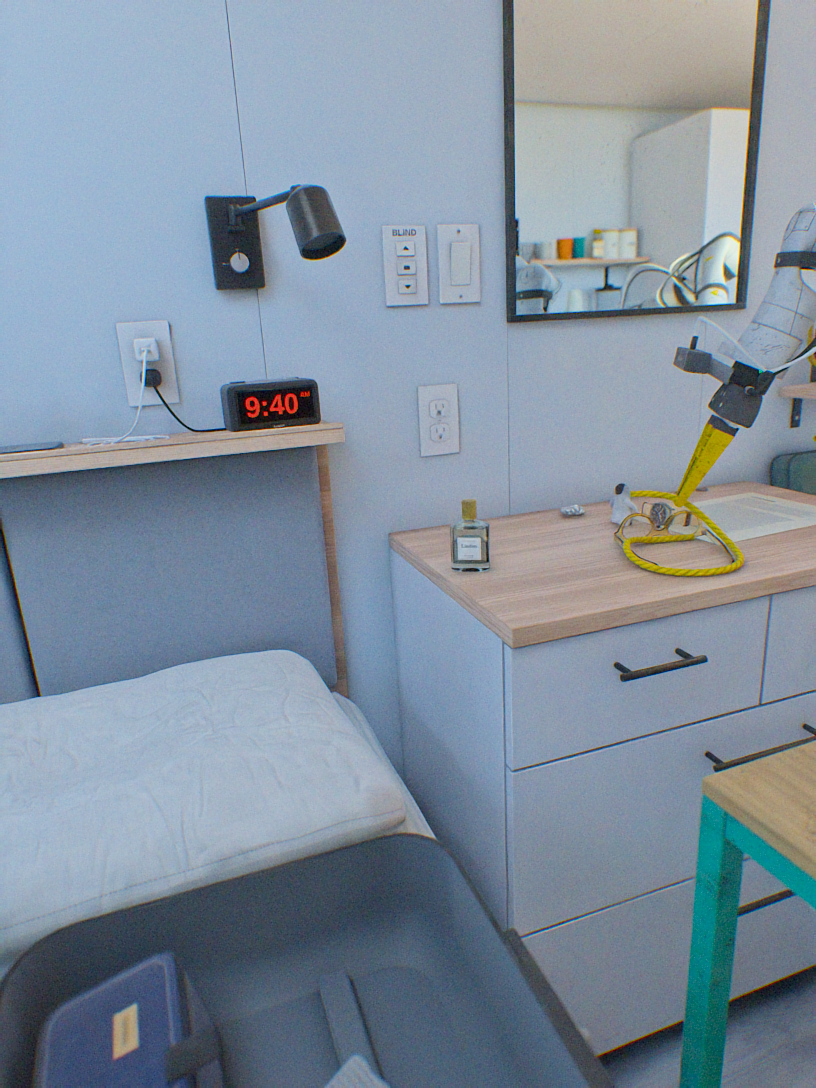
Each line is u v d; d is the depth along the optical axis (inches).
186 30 36.45
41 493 37.65
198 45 36.79
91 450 35.05
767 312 36.05
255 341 41.46
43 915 24.06
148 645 41.63
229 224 38.64
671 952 41.10
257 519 41.82
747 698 37.73
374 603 48.37
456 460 47.63
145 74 36.36
